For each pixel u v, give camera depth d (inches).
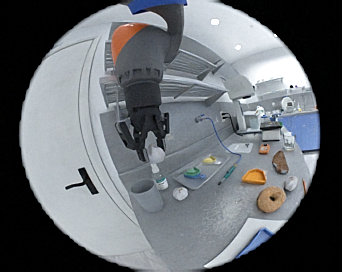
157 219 6.60
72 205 6.34
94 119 12.10
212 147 25.33
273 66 25.97
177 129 20.30
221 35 25.53
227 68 32.64
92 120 11.90
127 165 14.36
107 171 12.52
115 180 12.97
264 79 39.62
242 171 10.46
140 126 6.50
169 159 17.74
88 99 11.05
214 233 3.30
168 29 3.89
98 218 8.72
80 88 9.91
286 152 6.94
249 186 6.99
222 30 20.19
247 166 10.93
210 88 18.41
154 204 7.85
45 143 5.63
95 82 11.81
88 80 10.55
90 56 9.51
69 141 9.30
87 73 10.15
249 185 7.14
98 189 10.97
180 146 20.37
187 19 15.61
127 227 11.36
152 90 5.77
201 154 22.58
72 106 9.63
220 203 6.79
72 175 8.65
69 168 8.58
